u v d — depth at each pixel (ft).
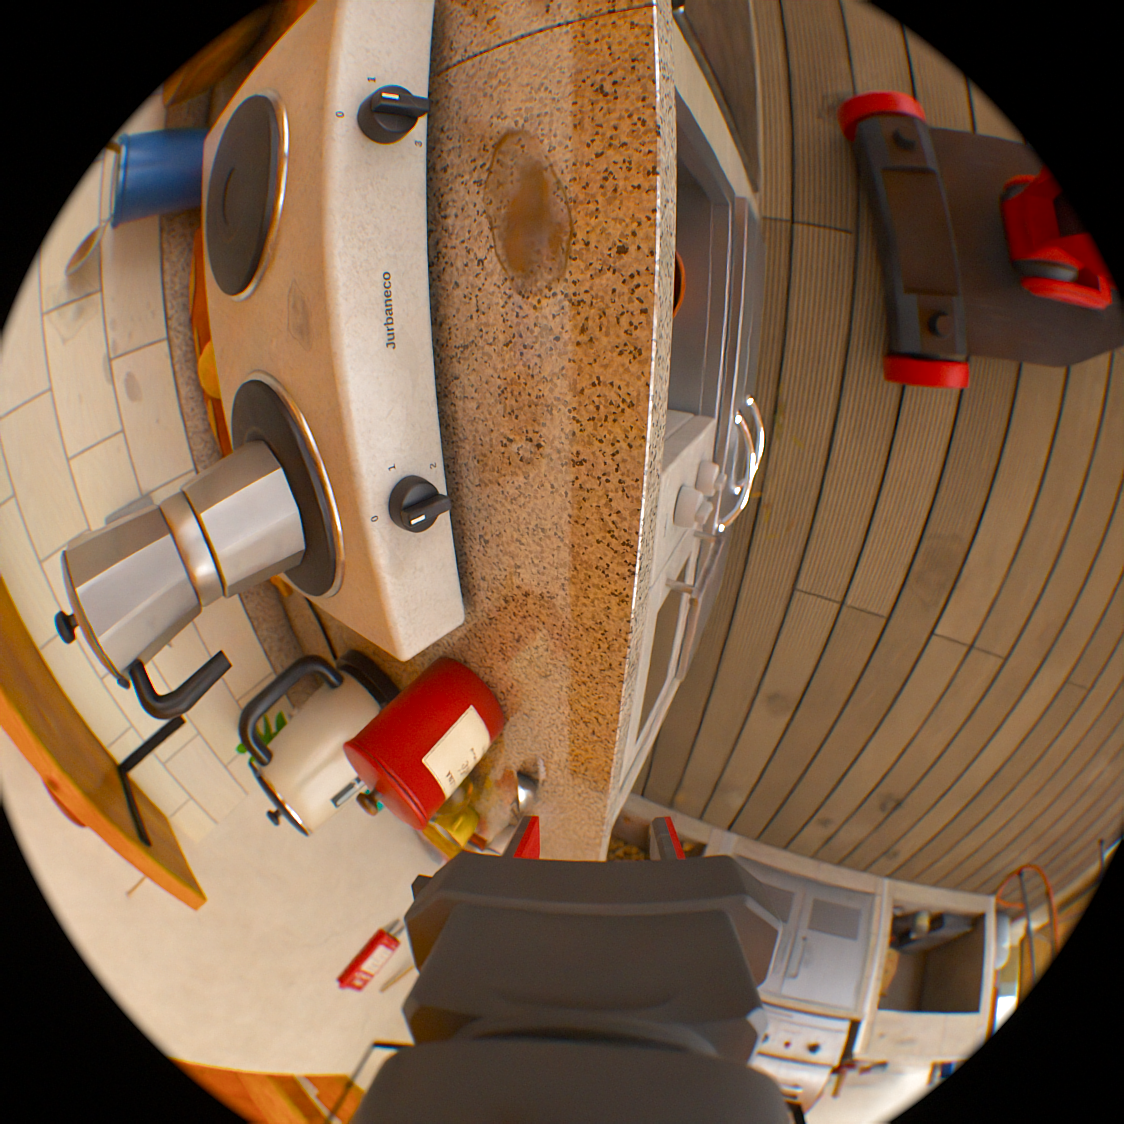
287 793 1.276
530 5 0.337
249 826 2.144
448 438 0.905
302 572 1.020
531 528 0.901
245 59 0.540
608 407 0.690
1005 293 1.284
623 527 0.785
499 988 0.216
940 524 2.599
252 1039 1.799
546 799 1.482
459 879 0.345
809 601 3.562
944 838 3.612
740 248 1.414
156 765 1.481
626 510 0.765
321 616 1.858
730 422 1.819
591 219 0.542
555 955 0.256
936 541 2.671
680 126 0.695
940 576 2.751
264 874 2.254
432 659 1.402
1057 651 2.146
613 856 6.491
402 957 4.248
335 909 3.018
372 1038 3.752
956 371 1.696
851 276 2.210
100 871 0.994
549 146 0.499
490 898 0.321
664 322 0.617
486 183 0.578
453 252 0.679
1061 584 1.988
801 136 1.814
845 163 1.766
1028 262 0.893
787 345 2.729
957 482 2.389
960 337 1.569
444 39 0.420
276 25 0.432
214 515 0.695
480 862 0.378
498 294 0.683
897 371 2.002
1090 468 1.506
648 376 0.630
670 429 1.529
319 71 0.333
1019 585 2.285
